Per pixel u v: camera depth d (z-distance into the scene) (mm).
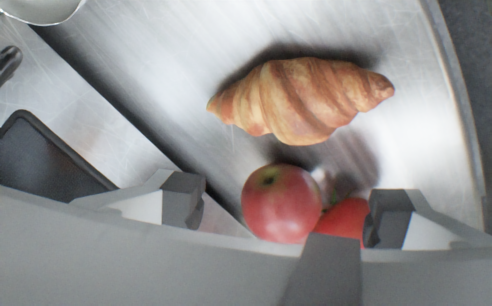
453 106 172
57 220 65
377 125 217
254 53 235
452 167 198
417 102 187
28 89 286
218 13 229
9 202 72
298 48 214
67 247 56
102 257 53
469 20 811
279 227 249
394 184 243
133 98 341
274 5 203
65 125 294
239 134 301
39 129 283
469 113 747
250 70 247
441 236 55
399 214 68
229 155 329
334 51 201
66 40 330
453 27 860
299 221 245
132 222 65
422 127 196
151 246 56
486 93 895
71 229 62
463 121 183
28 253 54
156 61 290
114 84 340
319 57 210
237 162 331
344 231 236
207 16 235
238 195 373
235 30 231
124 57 306
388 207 71
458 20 836
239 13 220
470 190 199
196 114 311
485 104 919
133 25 275
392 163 230
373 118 215
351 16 180
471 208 208
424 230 61
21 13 198
